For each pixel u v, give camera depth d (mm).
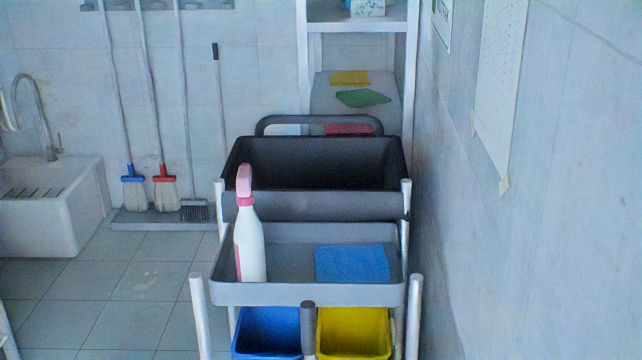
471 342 948
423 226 1556
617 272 434
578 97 508
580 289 503
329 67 2919
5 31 2904
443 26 1204
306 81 1734
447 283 1178
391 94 2267
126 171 3224
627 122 418
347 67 2915
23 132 3144
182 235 3053
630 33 414
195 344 2330
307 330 1122
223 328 2410
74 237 2864
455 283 1090
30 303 2579
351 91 2267
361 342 1506
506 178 727
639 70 401
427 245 1477
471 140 949
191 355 2276
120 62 2951
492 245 810
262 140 1653
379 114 2077
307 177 1682
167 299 2586
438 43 1299
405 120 1776
